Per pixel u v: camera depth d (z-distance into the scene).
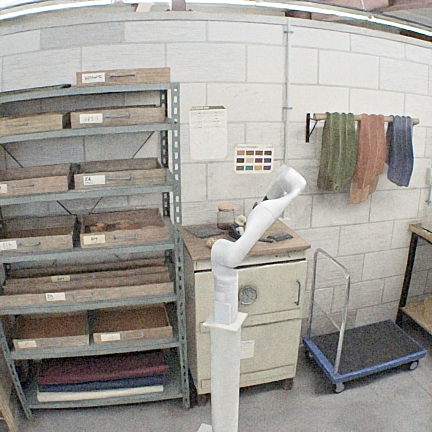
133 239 1.972
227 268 1.604
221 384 1.702
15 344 1.973
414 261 3.013
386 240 2.871
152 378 2.236
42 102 2.024
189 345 2.424
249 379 2.335
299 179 1.694
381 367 2.417
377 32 2.358
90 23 1.959
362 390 2.435
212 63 2.197
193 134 2.291
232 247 1.520
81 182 1.835
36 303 1.930
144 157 2.264
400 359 2.460
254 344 2.271
